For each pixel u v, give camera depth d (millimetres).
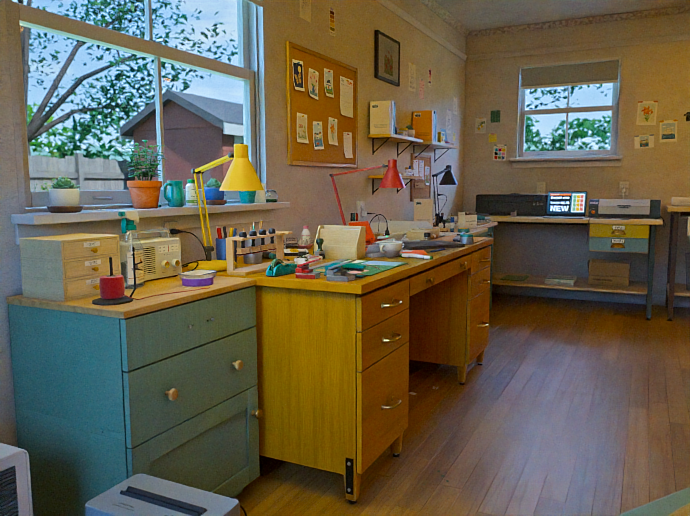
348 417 1974
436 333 3237
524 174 5689
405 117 4467
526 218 4997
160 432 1641
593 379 3299
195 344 1753
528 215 5247
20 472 1366
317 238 2514
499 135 5752
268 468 2279
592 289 4922
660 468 2264
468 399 3001
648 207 4824
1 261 1706
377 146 4032
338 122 3484
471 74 5807
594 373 3403
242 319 1955
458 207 5852
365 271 2148
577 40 5363
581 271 5557
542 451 2413
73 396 1624
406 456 2374
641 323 4617
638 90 5193
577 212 5054
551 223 5547
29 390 1705
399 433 2279
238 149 2002
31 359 1686
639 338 4169
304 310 2005
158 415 1631
